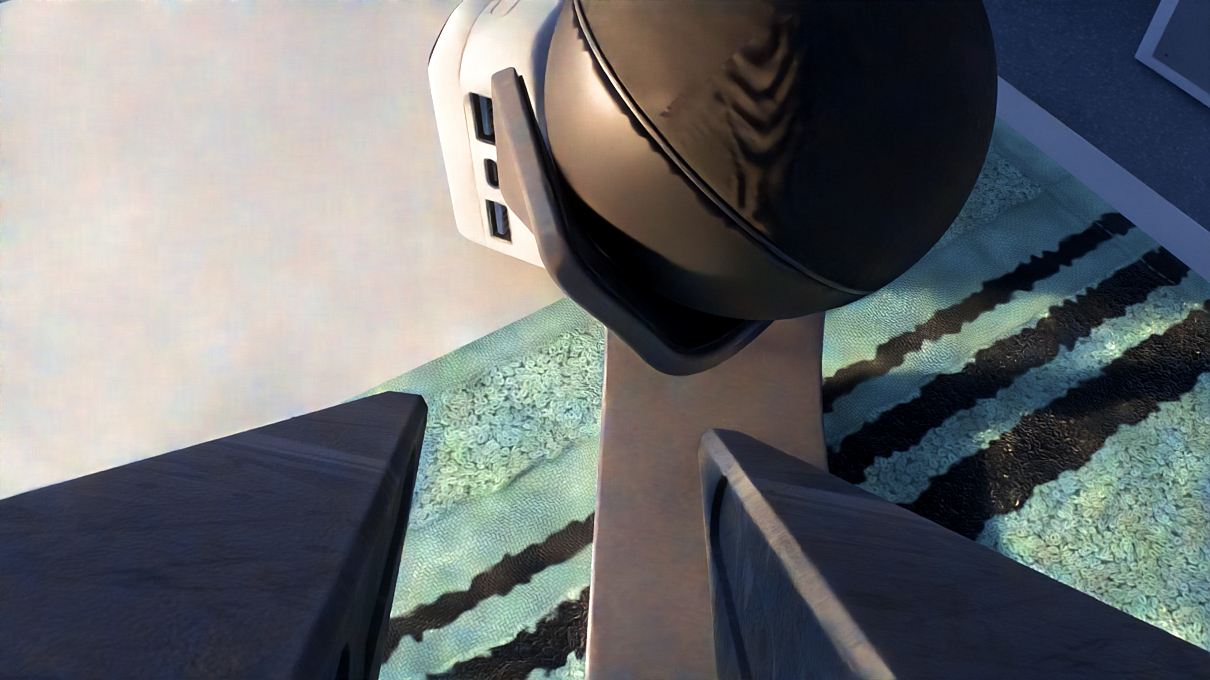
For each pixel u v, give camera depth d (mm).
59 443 229
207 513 60
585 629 197
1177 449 220
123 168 284
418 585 203
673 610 191
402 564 206
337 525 61
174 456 69
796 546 69
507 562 206
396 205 274
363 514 63
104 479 63
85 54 316
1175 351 237
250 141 291
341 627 51
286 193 277
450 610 200
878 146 122
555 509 213
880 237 130
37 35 323
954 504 213
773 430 216
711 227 129
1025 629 59
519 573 205
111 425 232
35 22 327
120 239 268
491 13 211
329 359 243
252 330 248
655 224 132
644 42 124
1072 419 225
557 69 139
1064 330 241
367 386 238
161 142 291
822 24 118
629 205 133
